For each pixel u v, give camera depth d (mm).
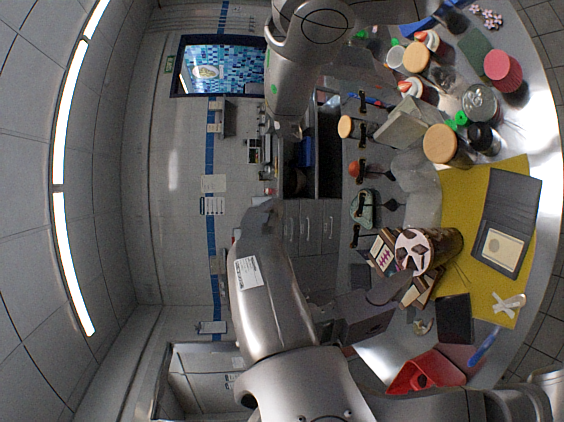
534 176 135
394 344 439
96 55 993
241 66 4259
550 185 105
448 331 280
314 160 1851
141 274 2127
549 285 288
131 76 1786
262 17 2082
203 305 2369
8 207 430
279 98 150
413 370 327
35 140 608
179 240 2217
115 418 559
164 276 2208
